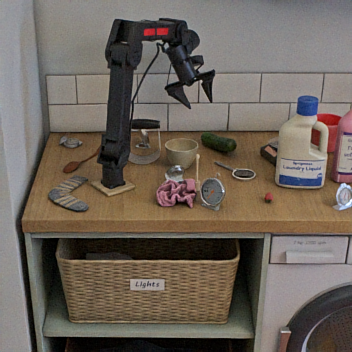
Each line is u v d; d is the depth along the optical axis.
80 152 2.402
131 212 2.056
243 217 2.011
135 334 2.289
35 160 2.384
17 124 2.083
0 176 1.973
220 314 2.274
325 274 2.140
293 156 2.083
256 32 2.320
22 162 2.164
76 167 2.288
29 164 2.278
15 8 2.033
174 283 2.207
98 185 2.179
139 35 1.983
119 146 2.098
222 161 2.309
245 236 2.054
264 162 2.294
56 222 2.041
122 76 2.019
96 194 2.153
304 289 2.173
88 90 2.453
